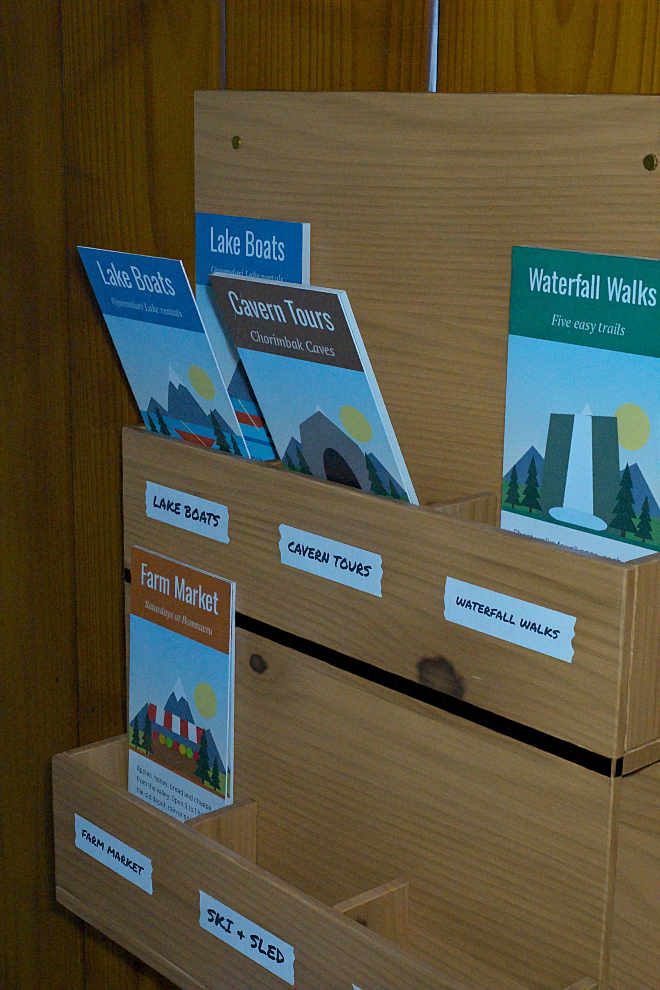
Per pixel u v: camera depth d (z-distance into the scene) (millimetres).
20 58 1104
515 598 735
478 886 784
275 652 880
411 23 819
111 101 1030
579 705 716
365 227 855
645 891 777
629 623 693
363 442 792
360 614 821
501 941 778
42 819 1246
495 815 768
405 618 795
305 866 889
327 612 840
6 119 1130
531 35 762
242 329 812
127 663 997
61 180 1091
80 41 1046
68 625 1171
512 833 761
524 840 755
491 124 777
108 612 1127
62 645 1182
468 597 758
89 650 1154
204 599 916
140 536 964
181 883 884
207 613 916
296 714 874
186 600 930
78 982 1242
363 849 848
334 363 769
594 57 736
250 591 889
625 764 712
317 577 842
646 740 720
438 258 818
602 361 732
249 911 838
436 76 819
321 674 852
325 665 848
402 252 837
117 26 1012
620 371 725
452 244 809
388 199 839
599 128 728
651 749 724
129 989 1185
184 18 960
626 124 717
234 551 894
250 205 926
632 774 772
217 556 907
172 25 970
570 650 714
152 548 956
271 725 893
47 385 1142
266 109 902
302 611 856
